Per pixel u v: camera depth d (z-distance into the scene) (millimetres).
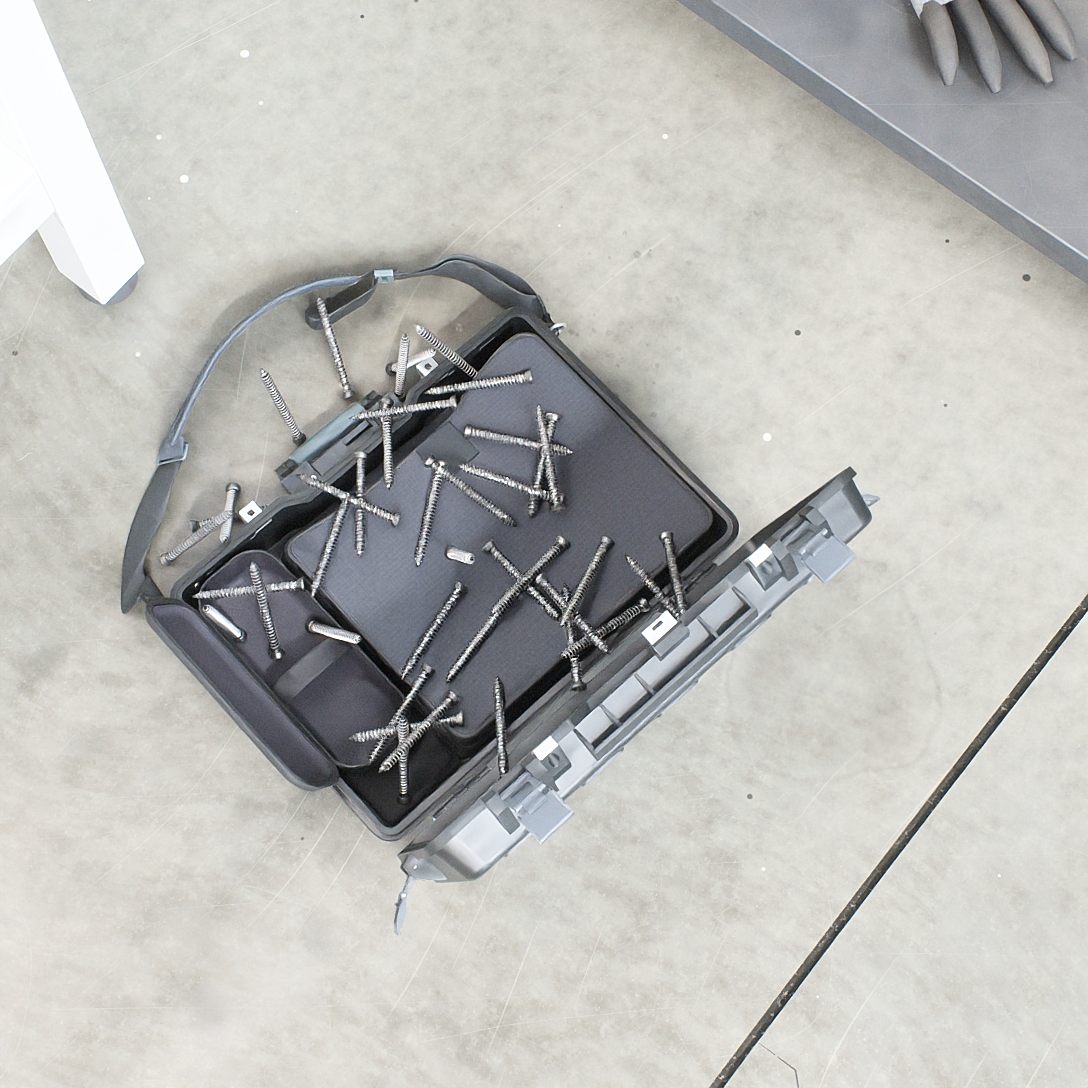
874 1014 1438
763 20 1469
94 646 1525
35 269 1626
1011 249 1631
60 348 1604
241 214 1642
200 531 1516
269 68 1686
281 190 1649
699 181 1652
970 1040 1433
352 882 1467
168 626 1442
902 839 1484
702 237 1635
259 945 1453
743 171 1655
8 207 1394
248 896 1464
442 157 1659
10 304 1616
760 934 1455
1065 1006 1440
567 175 1654
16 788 1490
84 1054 1430
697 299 1618
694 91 1679
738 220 1640
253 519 1507
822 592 1538
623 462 1511
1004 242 1633
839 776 1492
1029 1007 1440
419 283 1622
